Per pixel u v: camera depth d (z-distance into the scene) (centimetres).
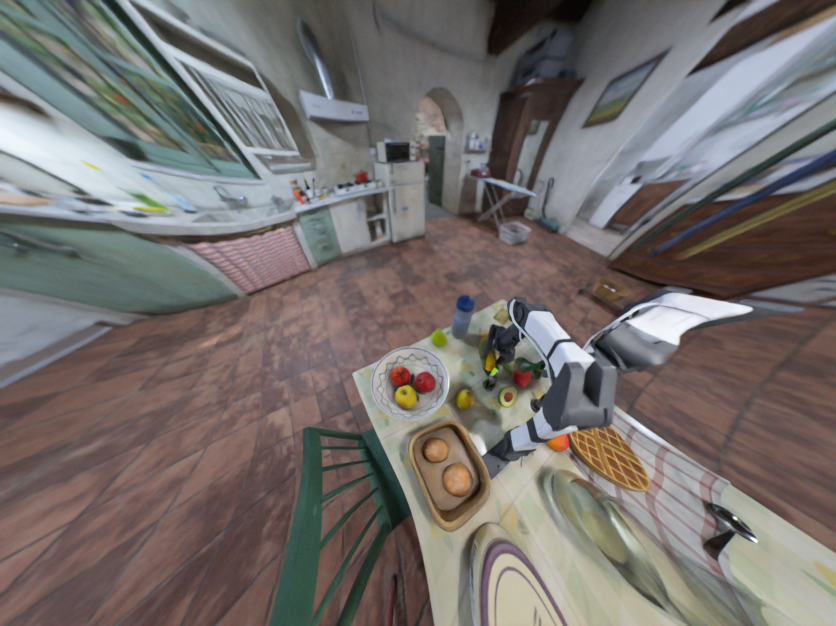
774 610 42.6
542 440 33.3
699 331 180.1
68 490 108.1
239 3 148.1
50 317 160.6
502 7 203.3
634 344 29.1
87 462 113.8
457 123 263.9
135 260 157.6
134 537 94.8
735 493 50.6
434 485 46.0
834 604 44.7
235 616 79.6
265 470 100.4
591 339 36.4
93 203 155.2
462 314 69.2
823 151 198.5
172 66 156.4
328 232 224.0
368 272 241.2
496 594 32.1
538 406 57.8
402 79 193.9
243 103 148.7
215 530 90.6
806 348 170.9
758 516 49.0
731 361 158.2
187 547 89.7
